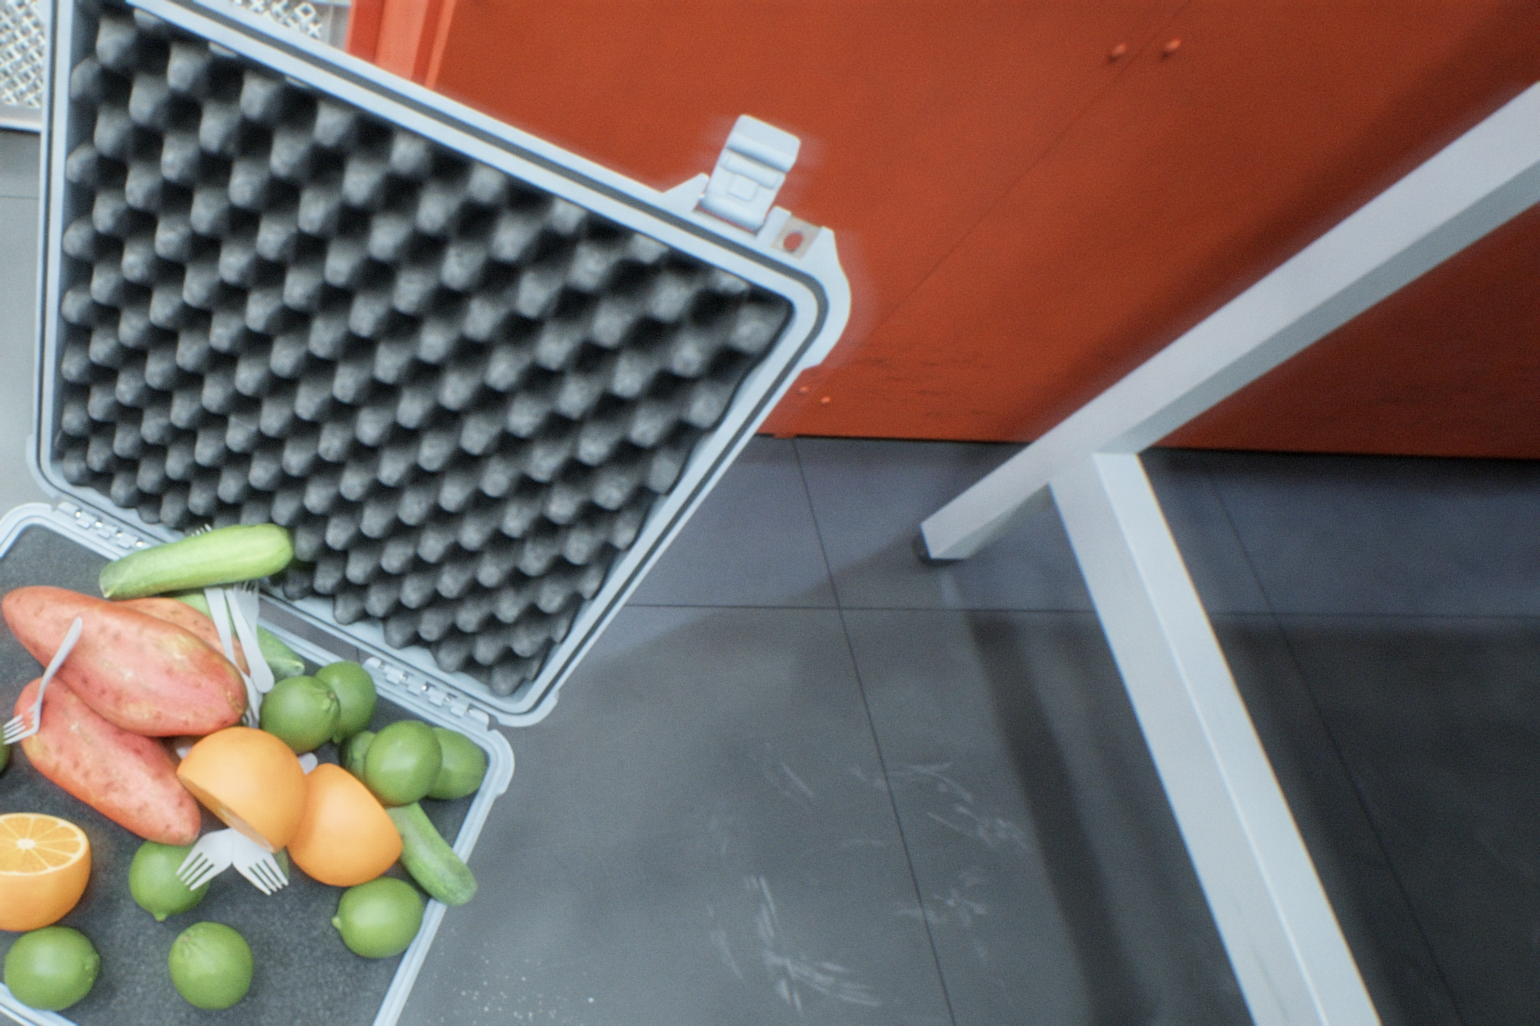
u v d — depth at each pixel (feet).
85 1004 2.212
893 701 3.312
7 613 2.133
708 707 3.232
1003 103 2.363
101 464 2.484
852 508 3.611
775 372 1.674
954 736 3.283
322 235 1.847
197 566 2.318
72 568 2.632
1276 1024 2.345
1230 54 2.260
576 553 2.071
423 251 1.860
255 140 1.847
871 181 2.571
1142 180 2.595
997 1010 2.934
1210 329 2.515
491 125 1.596
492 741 2.527
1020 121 2.412
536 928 2.891
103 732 2.161
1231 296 3.031
